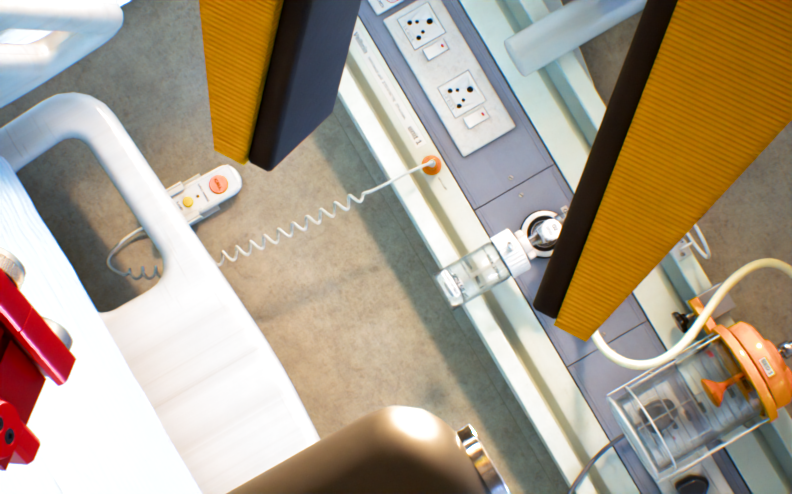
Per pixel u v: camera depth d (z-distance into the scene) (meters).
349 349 2.715
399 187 2.624
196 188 2.698
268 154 0.134
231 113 0.133
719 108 0.114
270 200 2.725
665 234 0.121
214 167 2.727
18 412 1.043
